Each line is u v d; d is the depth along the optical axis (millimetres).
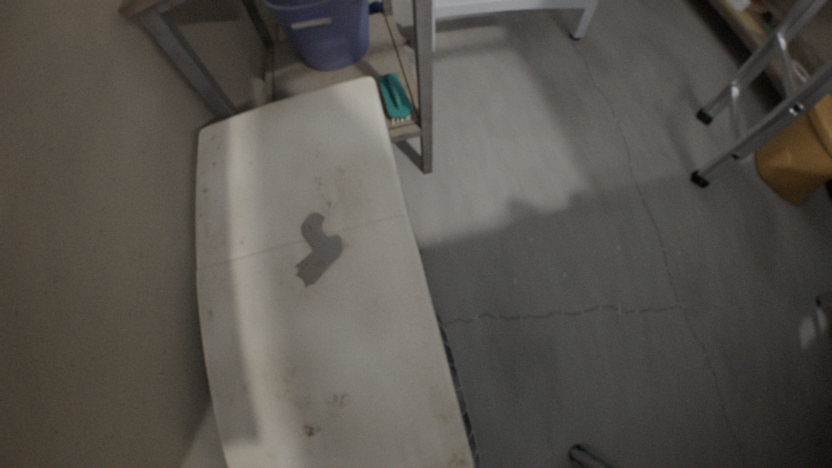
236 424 335
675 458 744
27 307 164
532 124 1054
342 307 371
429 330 362
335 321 367
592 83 1107
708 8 1315
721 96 913
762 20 1017
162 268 376
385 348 358
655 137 1039
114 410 231
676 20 1252
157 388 305
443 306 903
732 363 810
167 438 290
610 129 1048
